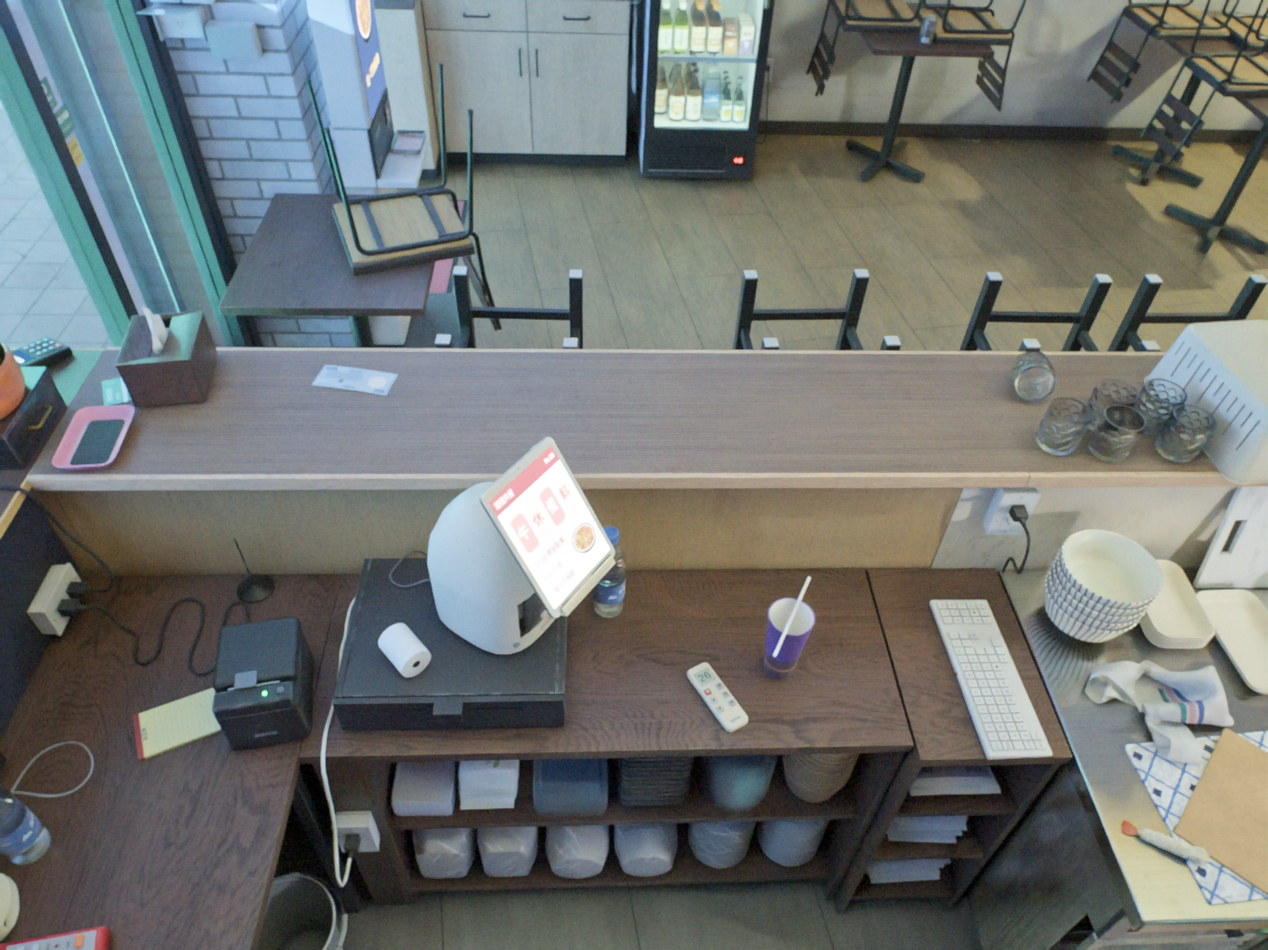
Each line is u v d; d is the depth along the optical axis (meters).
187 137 2.959
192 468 1.681
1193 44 4.284
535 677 1.645
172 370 1.740
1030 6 4.937
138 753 1.610
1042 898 1.818
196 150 3.017
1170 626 1.859
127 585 1.880
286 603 1.863
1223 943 1.674
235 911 1.437
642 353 1.980
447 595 1.616
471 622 1.626
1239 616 1.921
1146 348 2.071
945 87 5.232
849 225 4.655
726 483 1.730
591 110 4.740
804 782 1.905
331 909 1.992
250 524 1.814
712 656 1.810
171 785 1.579
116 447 1.707
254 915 1.434
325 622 1.834
